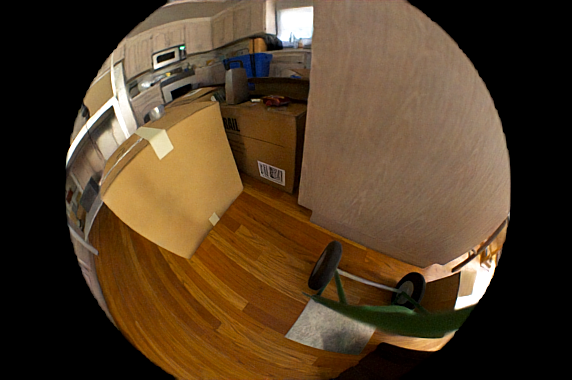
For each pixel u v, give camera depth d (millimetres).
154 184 283
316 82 232
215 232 610
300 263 533
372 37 100
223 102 615
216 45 1587
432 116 136
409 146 211
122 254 373
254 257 545
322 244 588
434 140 161
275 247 580
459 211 175
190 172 411
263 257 547
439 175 191
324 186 445
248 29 1190
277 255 556
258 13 860
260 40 1201
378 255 530
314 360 214
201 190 489
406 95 149
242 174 874
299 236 616
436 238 282
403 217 337
